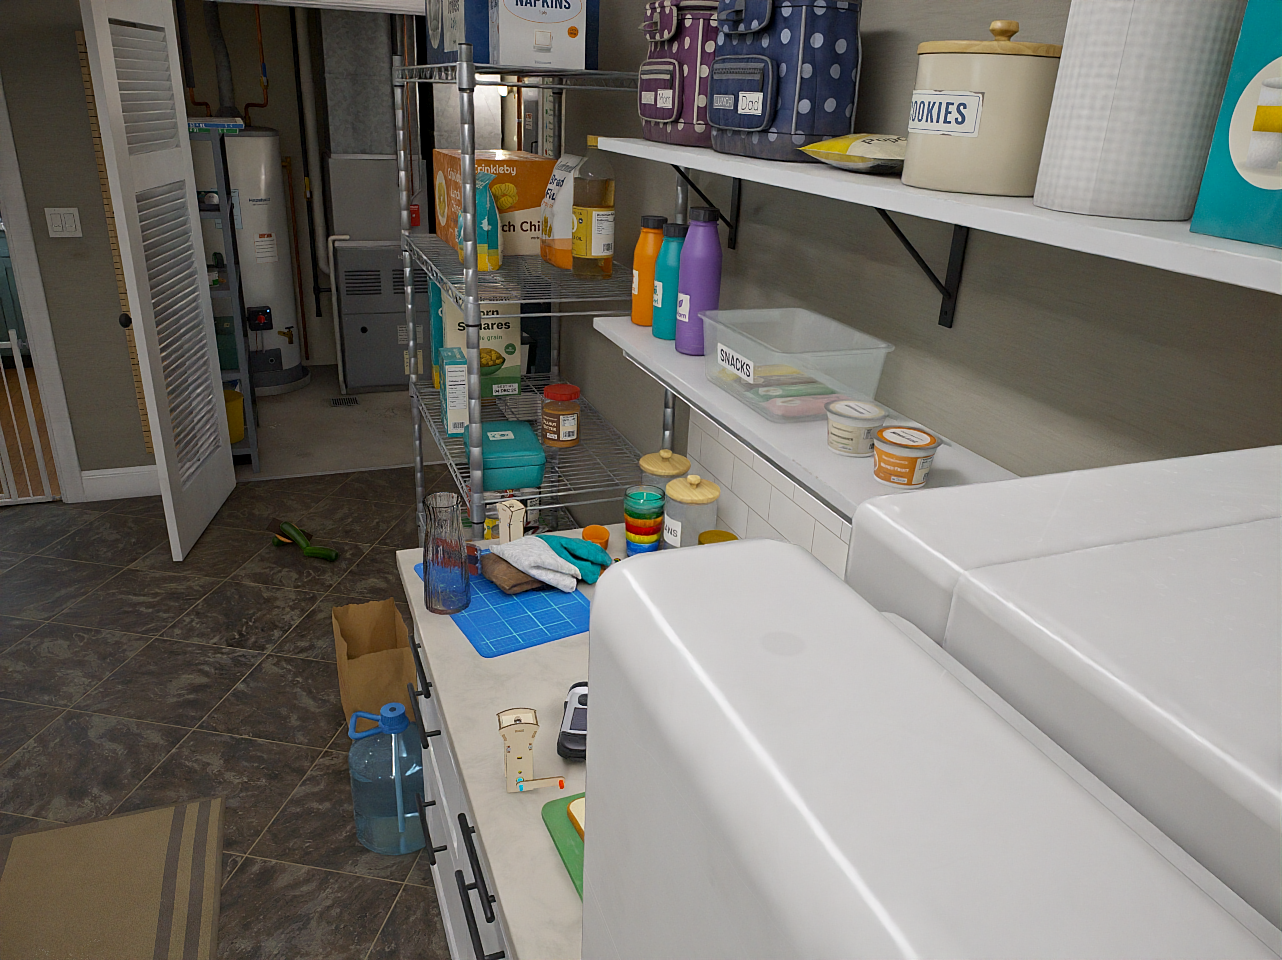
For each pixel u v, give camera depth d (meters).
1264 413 0.801
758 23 1.149
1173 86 0.680
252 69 5.391
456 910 1.785
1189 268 0.592
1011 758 0.130
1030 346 1.048
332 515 4.050
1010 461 1.097
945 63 0.843
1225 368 0.831
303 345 6.091
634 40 2.040
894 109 1.229
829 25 1.127
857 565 0.207
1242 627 0.160
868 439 1.102
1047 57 0.811
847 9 1.126
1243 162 0.611
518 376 2.532
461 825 1.291
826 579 0.179
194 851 2.252
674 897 0.152
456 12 1.936
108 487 4.070
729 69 1.224
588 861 0.203
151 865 2.205
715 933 0.137
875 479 1.051
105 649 3.029
